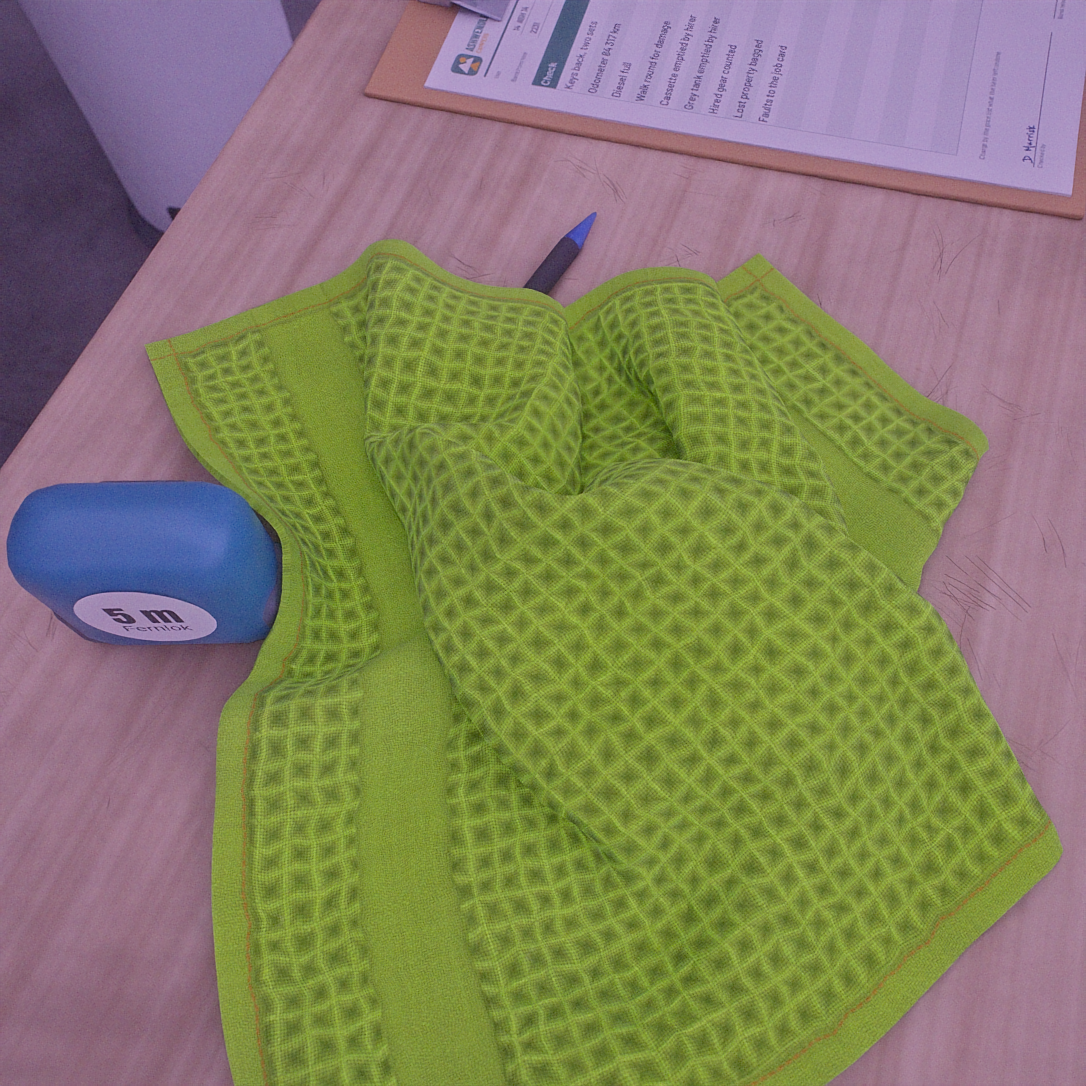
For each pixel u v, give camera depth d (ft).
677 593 0.929
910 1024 0.910
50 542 0.902
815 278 1.297
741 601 0.931
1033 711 1.035
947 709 0.962
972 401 1.206
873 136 1.386
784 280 1.283
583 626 0.943
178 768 1.031
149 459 1.199
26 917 0.971
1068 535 1.123
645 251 1.325
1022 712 1.035
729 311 1.196
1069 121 1.386
